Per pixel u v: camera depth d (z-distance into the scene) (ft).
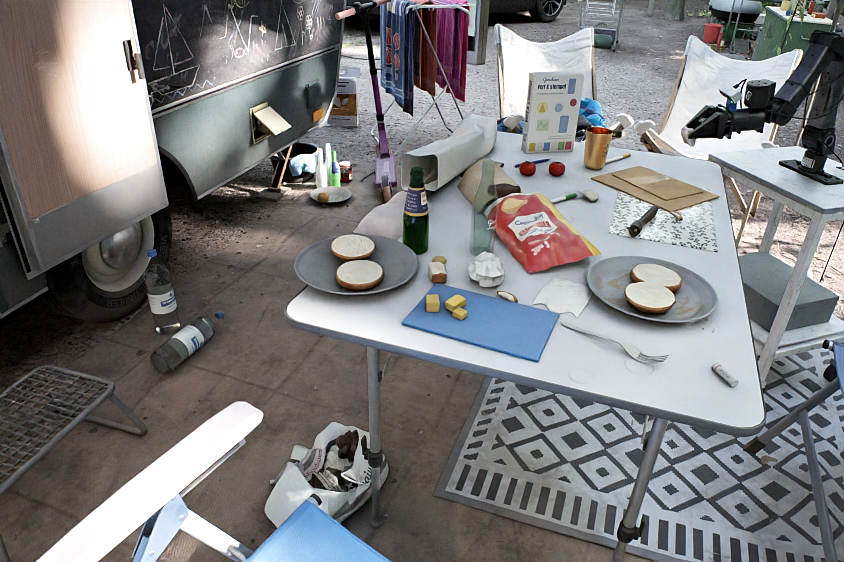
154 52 6.794
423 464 5.608
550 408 6.282
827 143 5.753
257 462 5.561
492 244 4.518
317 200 10.656
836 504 5.190
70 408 6.076
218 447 2.821
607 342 3.491
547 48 11.093
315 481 5.088
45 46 5.224
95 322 7.049
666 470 5.578
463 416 6.164
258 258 8.897
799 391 6.609
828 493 5.265
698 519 5.118
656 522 5.092
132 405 6.148
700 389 3.151
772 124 9.772
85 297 6.716
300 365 6.797
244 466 5.514
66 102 5.545
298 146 11.939
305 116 10.376
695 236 4.727
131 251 7.240
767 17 21.740
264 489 5.299
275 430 5.921
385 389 6.495
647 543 4.906
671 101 10.407
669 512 5.176
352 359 6.924
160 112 7.050
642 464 3.778
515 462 5.637
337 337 3.524
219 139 8.243
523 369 3.258
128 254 7.200
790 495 5.298
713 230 4.834
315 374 6.673
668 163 6.236
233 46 8.138
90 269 6.908
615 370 3.271
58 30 5.305
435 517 5.105
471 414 6.184
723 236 4.766
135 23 6.444
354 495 5.137
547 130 6.262
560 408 6.285
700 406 3.037
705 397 3.097
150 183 6.744
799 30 18.705
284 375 6.637
